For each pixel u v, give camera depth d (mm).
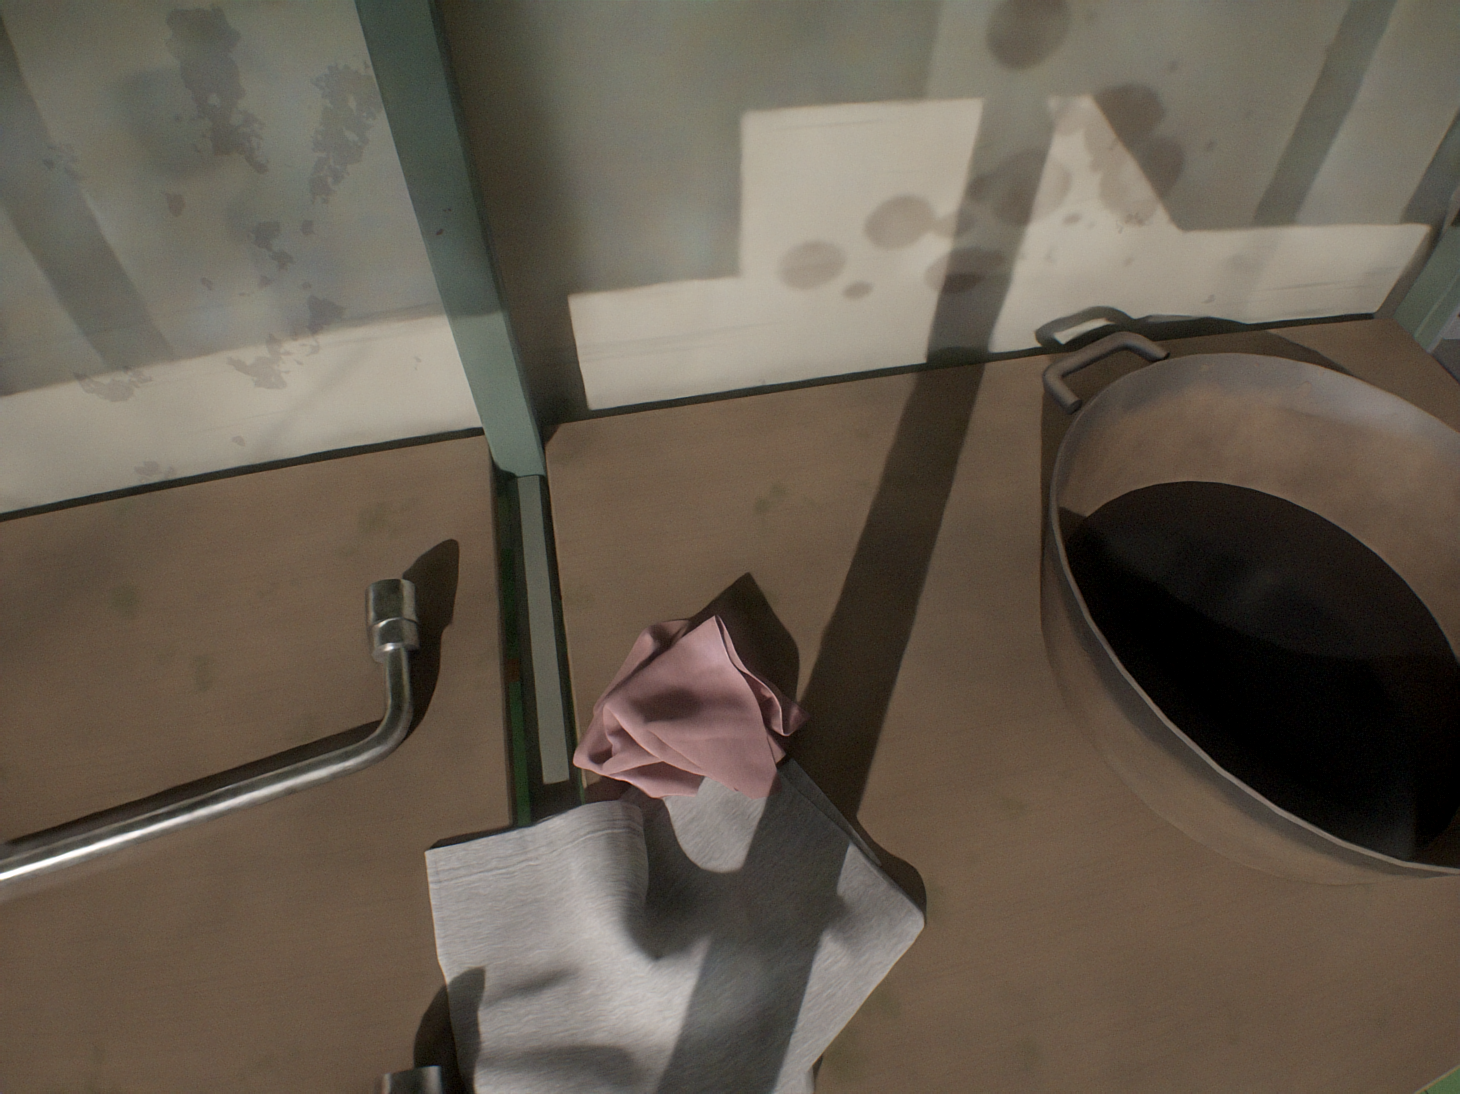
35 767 481
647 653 529
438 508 616
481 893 443
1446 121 641
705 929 405
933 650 545
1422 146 662
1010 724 513
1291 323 828
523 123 509
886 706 520
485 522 608
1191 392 580
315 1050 394
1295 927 434
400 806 476
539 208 560
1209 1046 398
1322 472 598
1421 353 759
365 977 417
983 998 416
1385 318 792
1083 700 478
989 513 618
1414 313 770
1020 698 524
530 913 436
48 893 433
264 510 613
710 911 423
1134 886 451
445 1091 368
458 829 468
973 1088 390
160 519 608
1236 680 524
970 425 676
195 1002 404
